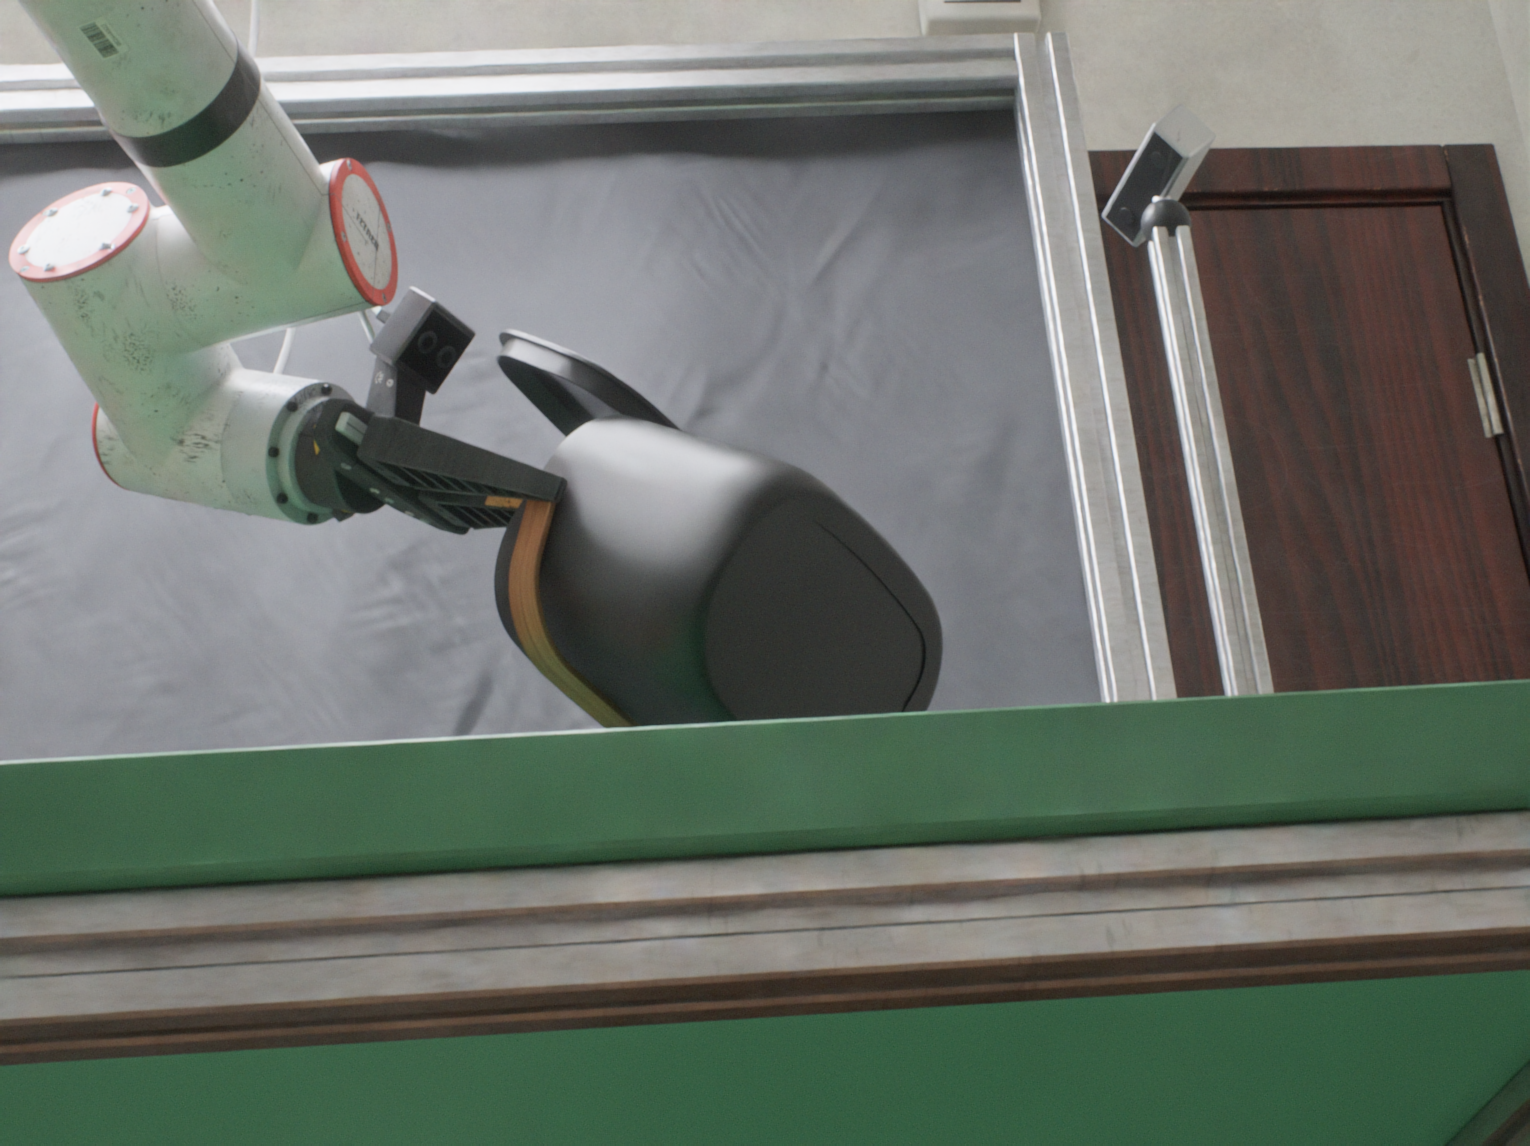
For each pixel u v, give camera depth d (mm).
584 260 1912
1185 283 1481
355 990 710
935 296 1913
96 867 712
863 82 1929
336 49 2694
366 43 2701
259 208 1360
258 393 1461
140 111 1296
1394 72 2794
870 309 1910
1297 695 754
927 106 1960
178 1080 873
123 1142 929
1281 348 2625
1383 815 749
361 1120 929
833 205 1950
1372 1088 999
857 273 1924
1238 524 1411
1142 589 1749
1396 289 2669
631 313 1889
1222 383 2600
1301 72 2784
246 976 710
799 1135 992
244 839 717
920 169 1963
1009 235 1934
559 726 1747
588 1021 738
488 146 1958
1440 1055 967
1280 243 2683
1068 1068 943
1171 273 1482
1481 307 2652
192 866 714
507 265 1911
